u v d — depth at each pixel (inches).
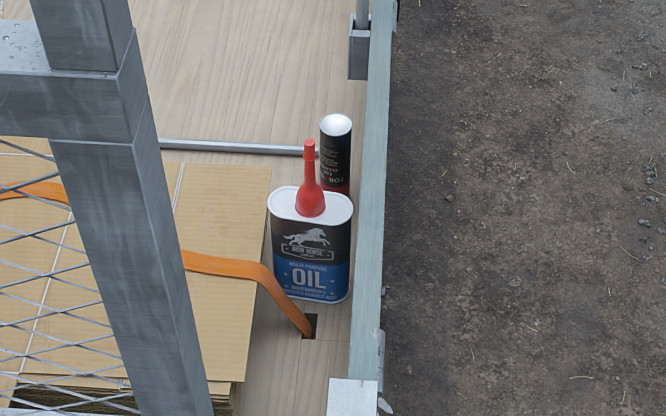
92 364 38.46
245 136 53.64
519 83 88.74
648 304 71.51
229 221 43.75
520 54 91.69
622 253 74.89
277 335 44.48
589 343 69.13
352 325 30.75
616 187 79.72
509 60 91.07
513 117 85.54
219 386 37.99
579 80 89.08
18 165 46.09
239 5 62.05
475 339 69.28
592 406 65.56
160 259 18.47
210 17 61.15
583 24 95.08
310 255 42.98
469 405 65.48
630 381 66.97
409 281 72.87
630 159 82.06
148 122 16.80
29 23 15.51
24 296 40.74
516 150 82.64
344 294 45.74
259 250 42.57
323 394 42.35
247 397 42.22
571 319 70.58
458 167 81.22
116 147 15.89
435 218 77.28
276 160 52.35
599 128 84.66
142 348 21.25
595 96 87.56
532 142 83.38
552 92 87.93
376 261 32.56
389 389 66.42
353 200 50.36
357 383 28.92
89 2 13.60
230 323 39.86
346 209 41.50
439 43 92.82
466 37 93.34
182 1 62.31
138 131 16.12
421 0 97.64
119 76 14.71
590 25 94.99
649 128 84.70
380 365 43.29
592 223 76.97
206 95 55.99
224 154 52.64
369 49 41.64
